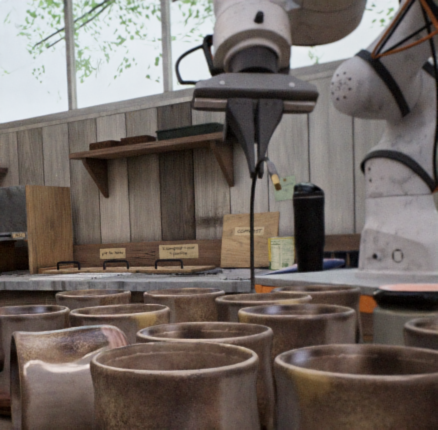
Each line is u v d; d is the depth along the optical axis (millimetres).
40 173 2881
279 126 2263
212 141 2247
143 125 2568
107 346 436
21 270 2883
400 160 1159
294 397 290
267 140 700
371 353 335
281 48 751
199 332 451
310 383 279
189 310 653
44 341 440
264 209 2316
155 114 2534
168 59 2529
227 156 2324
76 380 423
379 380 263
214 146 2246
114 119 2642
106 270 2306
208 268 2218
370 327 1569
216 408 296
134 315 513
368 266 1209
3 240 2684
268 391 389
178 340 379
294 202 1651
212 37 812
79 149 2751
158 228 2565
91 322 519
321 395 276
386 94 1139
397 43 1091
